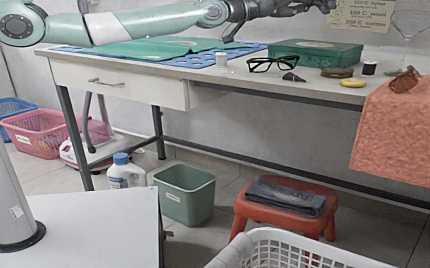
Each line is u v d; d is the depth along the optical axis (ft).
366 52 4.013
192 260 4.379
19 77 8.470
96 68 4.020
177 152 6.757
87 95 5.409
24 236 3.345
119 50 4.163
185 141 6.241
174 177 5.242
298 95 2.844
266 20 4.662
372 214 5.175
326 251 2.628
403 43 3.971
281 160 5.600
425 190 4.631
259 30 4.776
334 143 4.984
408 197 4.602
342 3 4.089
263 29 4.740
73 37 2.502
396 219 5.012
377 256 4.406
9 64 8.436
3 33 2.351
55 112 7.421
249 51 3.884
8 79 8.604
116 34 2.570
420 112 2.410
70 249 3.321
